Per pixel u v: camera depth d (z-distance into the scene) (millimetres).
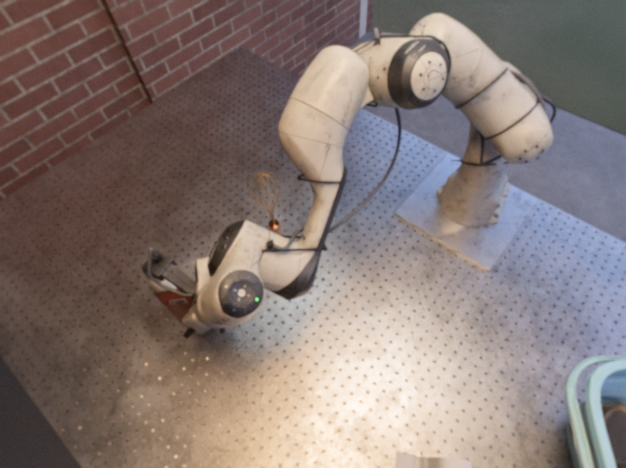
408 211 1130
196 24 1824
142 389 898
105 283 1047
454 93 741
